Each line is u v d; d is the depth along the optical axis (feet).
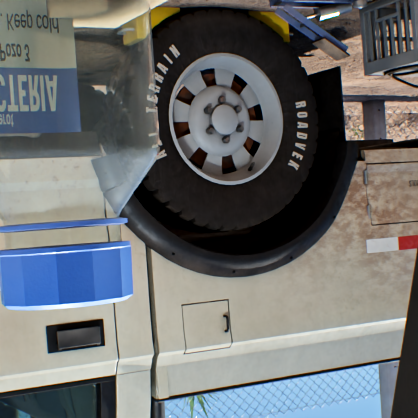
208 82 11.156
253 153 11.992
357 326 11.540
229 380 10.808
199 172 10.721
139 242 10.213
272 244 11.385
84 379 9.960
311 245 11.180
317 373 11.375
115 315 10.052
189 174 10.629
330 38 10.640
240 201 10.907
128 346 10.086
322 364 11.418
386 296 11.749
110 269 1.053
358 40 13.825
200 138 10.901
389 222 11.826
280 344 11.071
